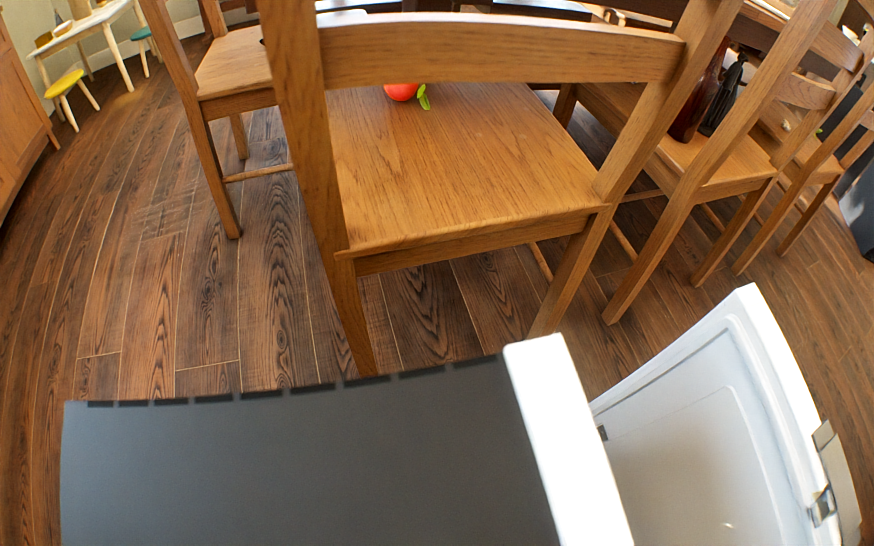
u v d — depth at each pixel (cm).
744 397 26.7
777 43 31.0
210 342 78.9
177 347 77.0
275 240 97.8
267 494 16.9
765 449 23.4
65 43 110.4
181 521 14.9
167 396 69.6
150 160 116.8
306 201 32.8
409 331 85.3
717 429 29.6
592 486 17.5
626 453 46.3
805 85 36.3
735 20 50.6
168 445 17.4
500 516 17.3
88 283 83.7
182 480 16.4
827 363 82.5
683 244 107.7
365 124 55.3
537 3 108.3
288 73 21.4
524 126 57.8
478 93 63.1
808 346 86.5
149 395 68.9
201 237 96.7
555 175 51.1
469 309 89.7
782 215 79.7
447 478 18.4
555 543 16.3
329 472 18.1
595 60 26.6
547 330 75.6
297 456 18.4
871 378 77.6
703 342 31.6
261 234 98.7
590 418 19.9
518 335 86.4
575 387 21.0
